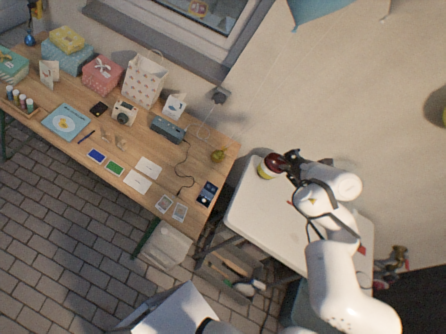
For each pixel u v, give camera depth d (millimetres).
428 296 2700
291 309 1711
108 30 1645
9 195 1988
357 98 1150
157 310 1058
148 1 1519
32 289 1674
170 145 1501
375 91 1101
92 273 1777
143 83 1515
